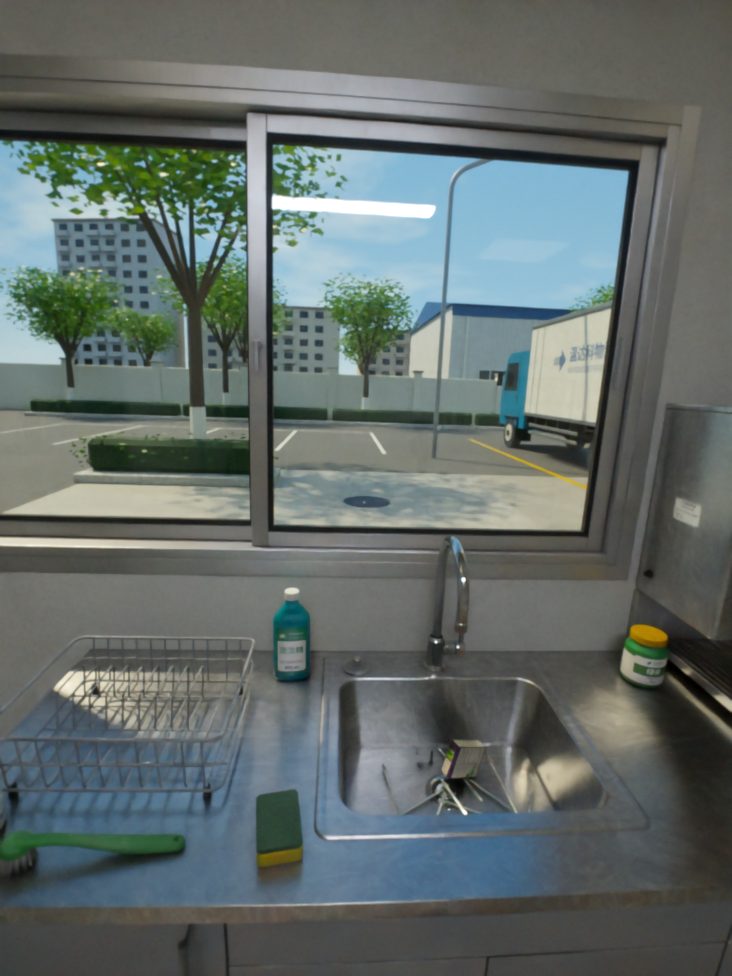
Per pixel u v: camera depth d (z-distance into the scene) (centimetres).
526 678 108.9
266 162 95.7
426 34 90.3
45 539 112.1
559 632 120.7
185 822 70.0
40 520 113.5
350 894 60.8
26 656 114.1
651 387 107.4
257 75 89.7
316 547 114.2
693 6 91.6
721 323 105.7
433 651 109.6
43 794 73.4
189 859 64.4
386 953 67.3
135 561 109.6
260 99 90.9
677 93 94.9
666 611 118.9
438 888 61.9
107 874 61.8
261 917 59.4
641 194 100.5
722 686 100.5
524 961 69.2
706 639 121.0
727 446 90.9
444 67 91.8
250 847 66.6
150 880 61.3
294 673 104.6
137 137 97.1
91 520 114.2
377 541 114.4
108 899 58.7
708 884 63.1
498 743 111.0
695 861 66.3
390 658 115.1
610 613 120.3
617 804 75.5
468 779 99.8
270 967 66.7
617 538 115.4
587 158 98.9
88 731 84.3
